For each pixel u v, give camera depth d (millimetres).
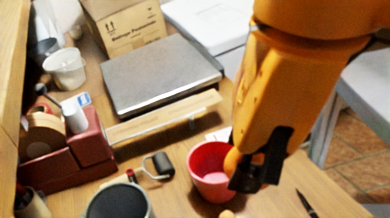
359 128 1353
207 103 659
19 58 333
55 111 1043
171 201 602
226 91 761
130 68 906
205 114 736
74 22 1538
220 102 742
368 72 603
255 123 206
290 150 208
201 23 1142
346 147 1314
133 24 1014
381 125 530
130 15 993
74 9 1495
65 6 1482
